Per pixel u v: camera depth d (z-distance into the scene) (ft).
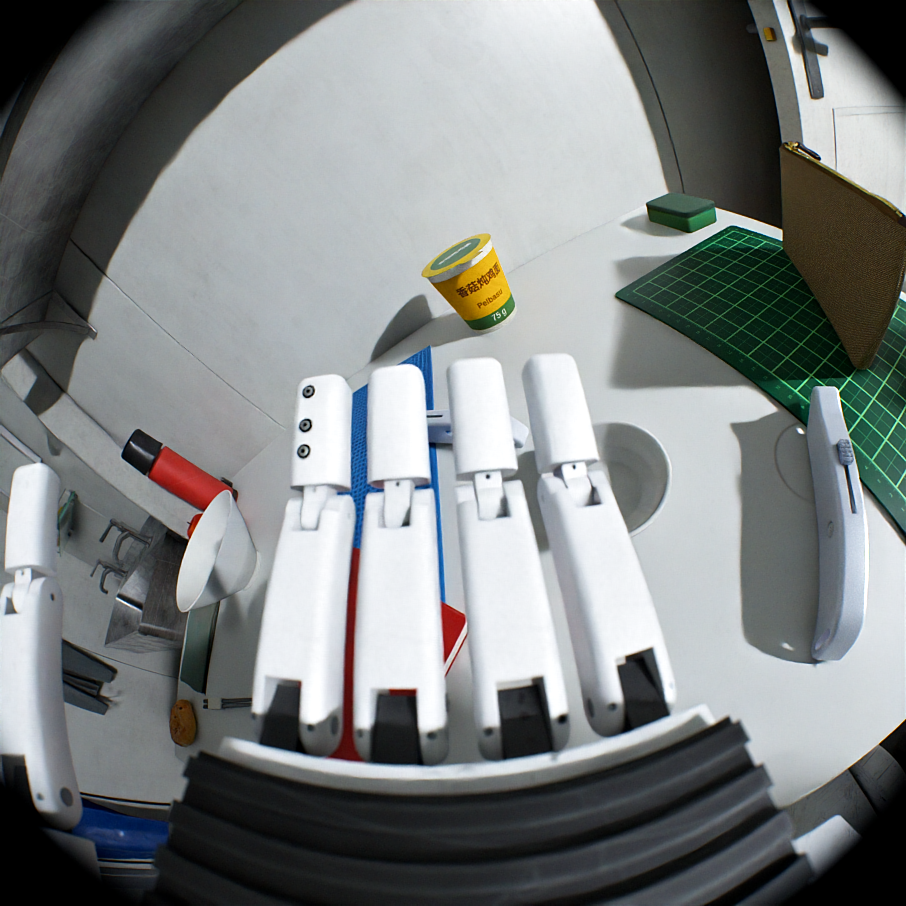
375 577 0.173
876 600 0.192
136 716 2.280
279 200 1.061
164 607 1.701
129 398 1.496
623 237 1.198
